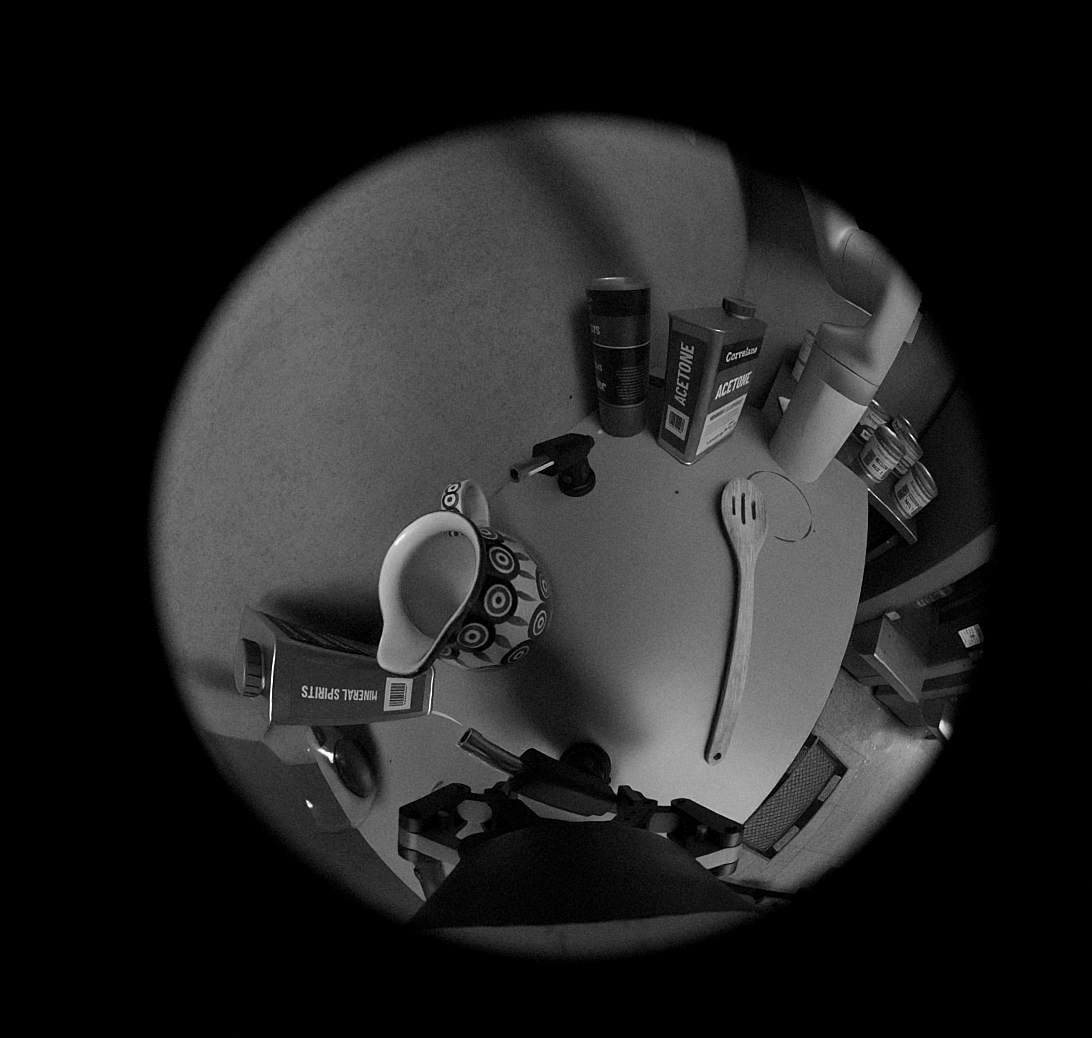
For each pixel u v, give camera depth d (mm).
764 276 418
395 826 122
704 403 209
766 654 181
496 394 232
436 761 172
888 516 320
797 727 138
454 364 178
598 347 223
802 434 212
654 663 200
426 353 153
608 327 194
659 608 222
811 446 210
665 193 127
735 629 190
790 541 225
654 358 405
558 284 186
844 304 270
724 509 239
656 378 387
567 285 193
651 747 165
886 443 270
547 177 73
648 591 231
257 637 73
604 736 176
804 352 459
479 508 210
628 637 214
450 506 166
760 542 218
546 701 197
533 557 191
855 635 503
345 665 119
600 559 253
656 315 325
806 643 174
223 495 63
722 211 189
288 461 107
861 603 473
